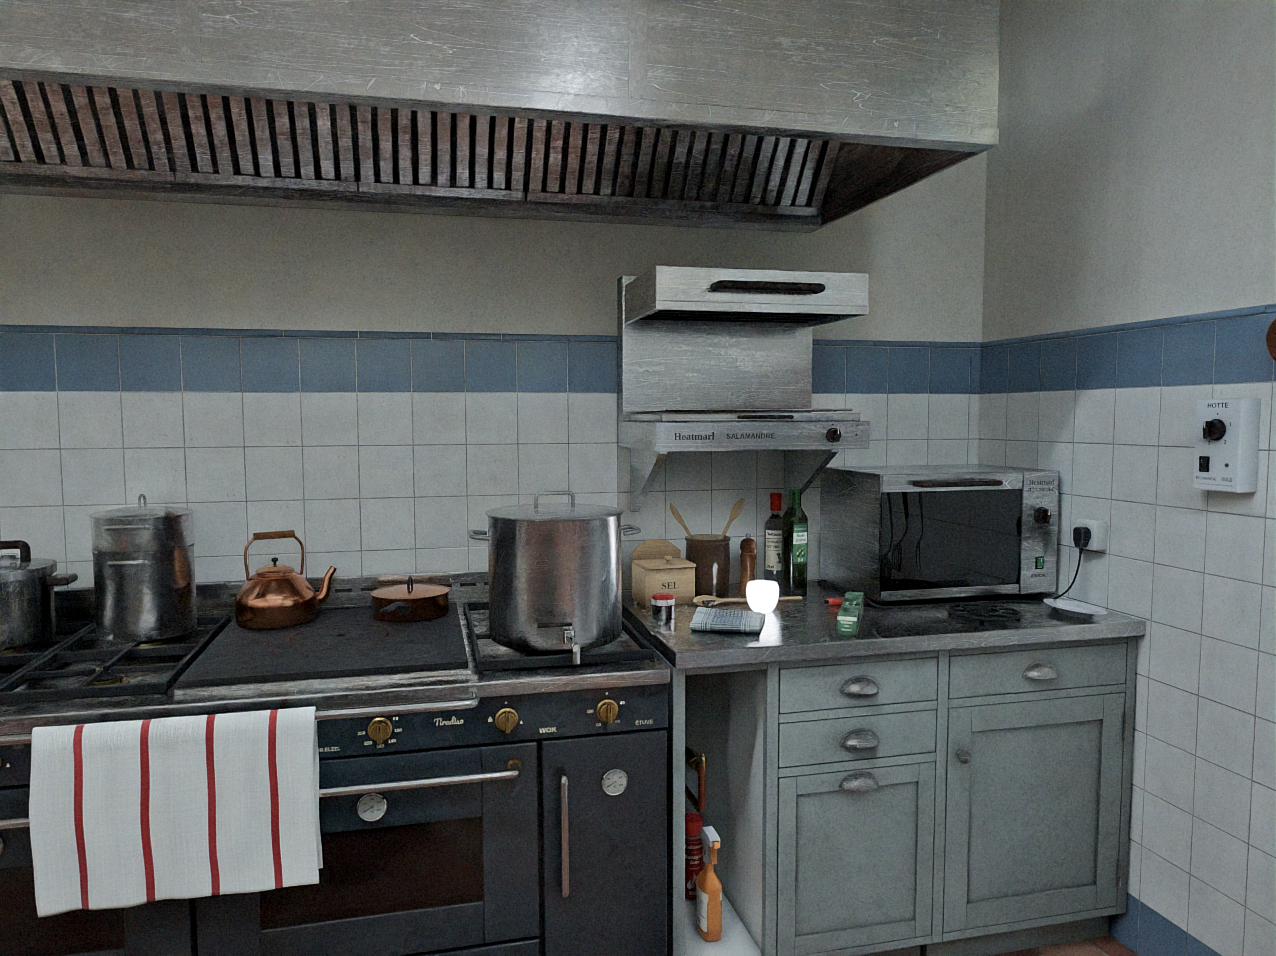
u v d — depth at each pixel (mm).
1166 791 2237
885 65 1804
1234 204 2021
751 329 2666
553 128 2348
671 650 2018
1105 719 2300
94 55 1468
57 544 2333
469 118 2291
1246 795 2018
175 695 1773
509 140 2520
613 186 2600
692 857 2375
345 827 1825
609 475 2669
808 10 1757
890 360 2858
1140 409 2291
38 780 1592
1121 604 2368
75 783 1607
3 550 2304
